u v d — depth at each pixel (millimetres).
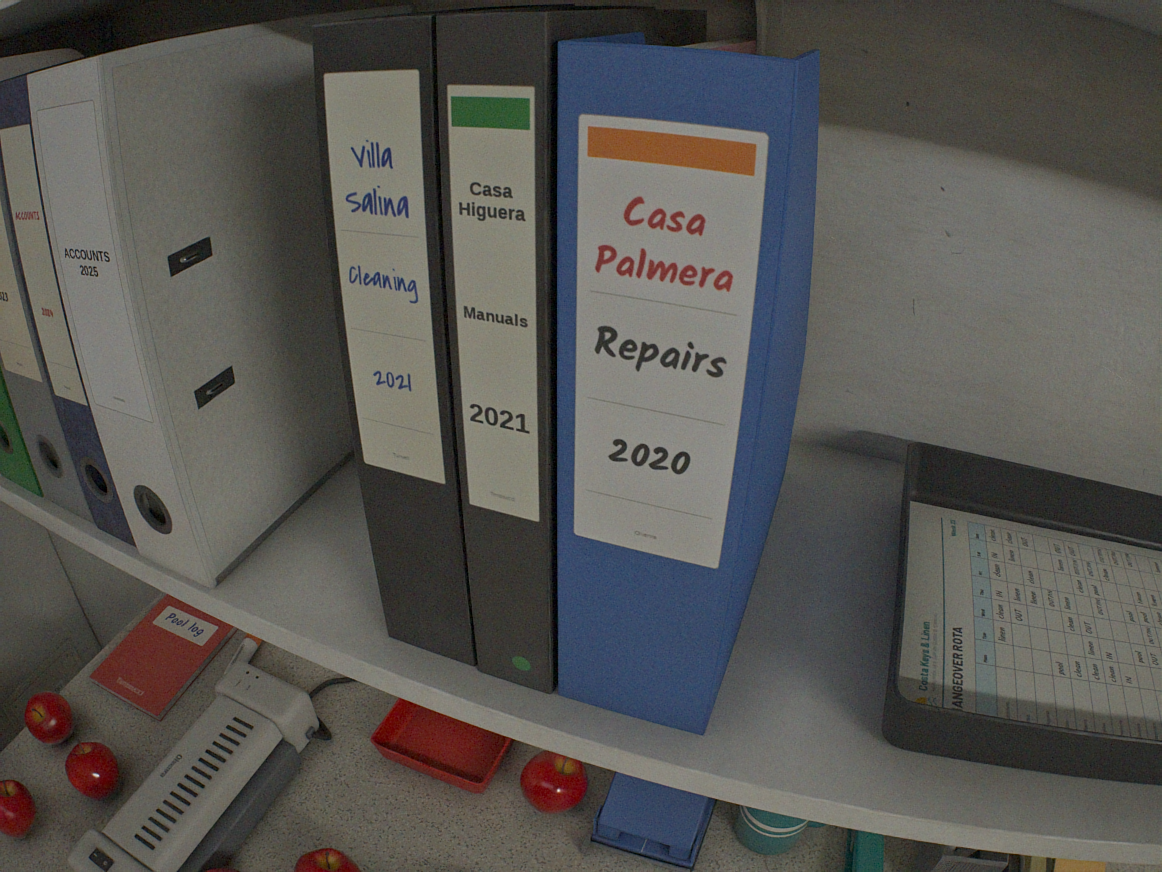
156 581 468
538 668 385
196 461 419
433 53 254
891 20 430
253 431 465
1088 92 396
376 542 387
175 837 658
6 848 653
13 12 320
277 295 461
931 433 560
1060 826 296
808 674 402
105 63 291
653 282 265
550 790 766
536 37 235
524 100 248
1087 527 486
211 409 424
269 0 581
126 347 370
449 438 334
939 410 549
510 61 242
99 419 414
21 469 515
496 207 271
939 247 493
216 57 358
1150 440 484
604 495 317
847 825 334
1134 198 414
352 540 497
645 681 363
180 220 369
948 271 498
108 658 938
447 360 316
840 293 538
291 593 452
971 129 445
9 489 527
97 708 872
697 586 322
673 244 256
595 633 359
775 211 237
